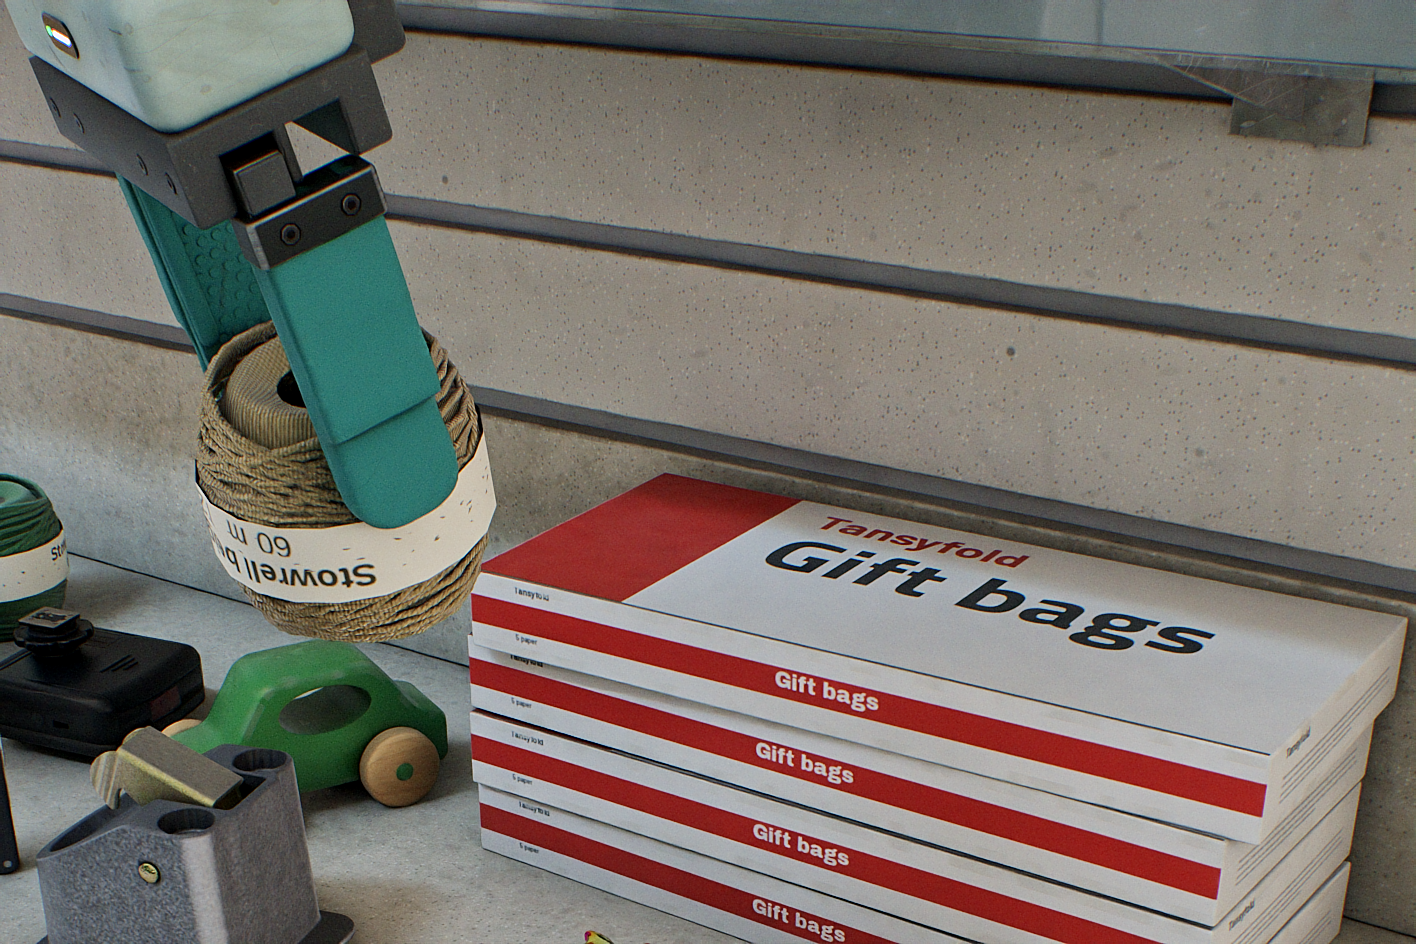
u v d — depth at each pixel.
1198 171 0.722
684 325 0.870
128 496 1.121
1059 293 0.781
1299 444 0.740
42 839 0.883
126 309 1.063
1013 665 0.706
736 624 0.742
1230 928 0.690
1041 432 0.796
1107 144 0.736
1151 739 0.664
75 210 1.056
